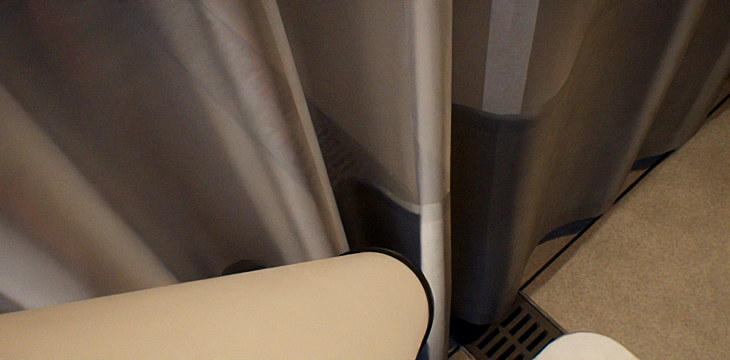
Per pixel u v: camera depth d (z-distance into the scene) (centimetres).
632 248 136.5
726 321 128.0
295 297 9.9
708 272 132.6
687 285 131.9
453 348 131.2
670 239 136.5
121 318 5.8
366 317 12.3
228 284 9.2
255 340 7.1
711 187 140.7
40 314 5.5
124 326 5.6
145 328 5.8
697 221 137.6
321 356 8.4
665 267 134.0
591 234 138.8
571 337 56.1
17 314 5.5
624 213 140.1
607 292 133.0
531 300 133.9
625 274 134.2
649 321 129.5
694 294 131.0
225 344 6.4
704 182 141.3
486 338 132.8
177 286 8.5
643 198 141.2
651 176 143.2
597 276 134.6
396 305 16.4
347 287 13.3
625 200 141.4
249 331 7.2
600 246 137.4
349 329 10.6
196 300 7.5
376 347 11.6
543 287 134.8
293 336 8.1
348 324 10.8
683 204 139.6
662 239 136.7
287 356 7.4
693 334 127.6
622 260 135.6
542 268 137.0
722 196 139.5
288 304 9.3
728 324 127.7
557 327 130.9
